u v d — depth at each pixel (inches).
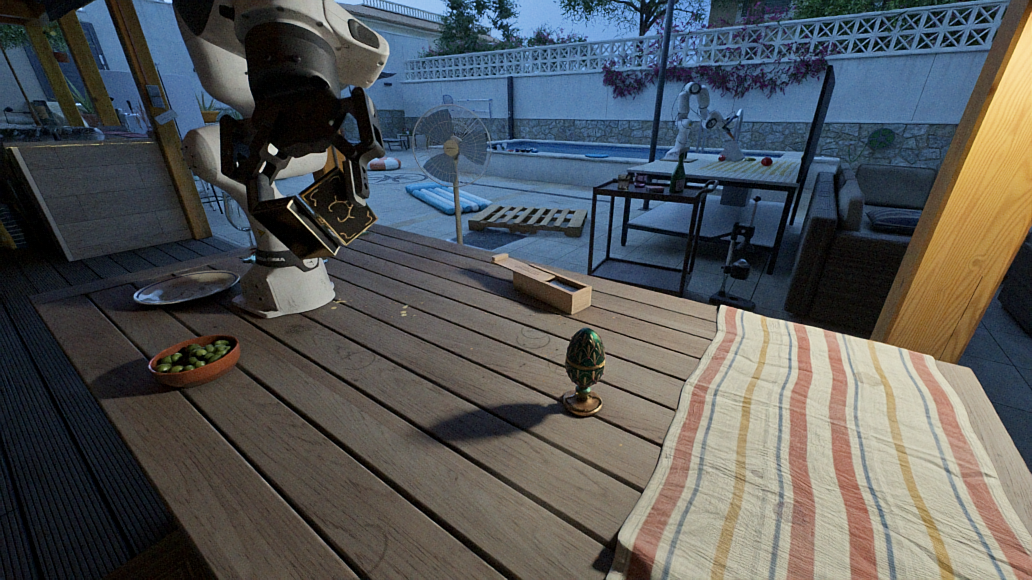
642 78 367.43
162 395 24.42
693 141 362.43
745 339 30.71
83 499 50.63
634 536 16.09
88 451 57.63
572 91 412.83
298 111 13.74
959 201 32.55
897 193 136.38
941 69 264.63
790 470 19.47
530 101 444.31
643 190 98.79
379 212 194.70
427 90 525.21
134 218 139.11
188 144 26.95
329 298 36.42
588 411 22.79
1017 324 93.79
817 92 303.51
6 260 129.82
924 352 37.10
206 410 23.27
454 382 25.72
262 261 32.92
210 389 25.02
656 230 138.42
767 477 19.08
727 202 170.52
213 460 19.90
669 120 367.28
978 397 24.66
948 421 22.64
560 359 28.21
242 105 29.92
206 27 15.92
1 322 92.27
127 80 194.43
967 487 18.67
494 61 474.28
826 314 91.26
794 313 95.35
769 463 19.85
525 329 32.09
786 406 23.70
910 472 19.43
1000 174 30.83
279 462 19.85
